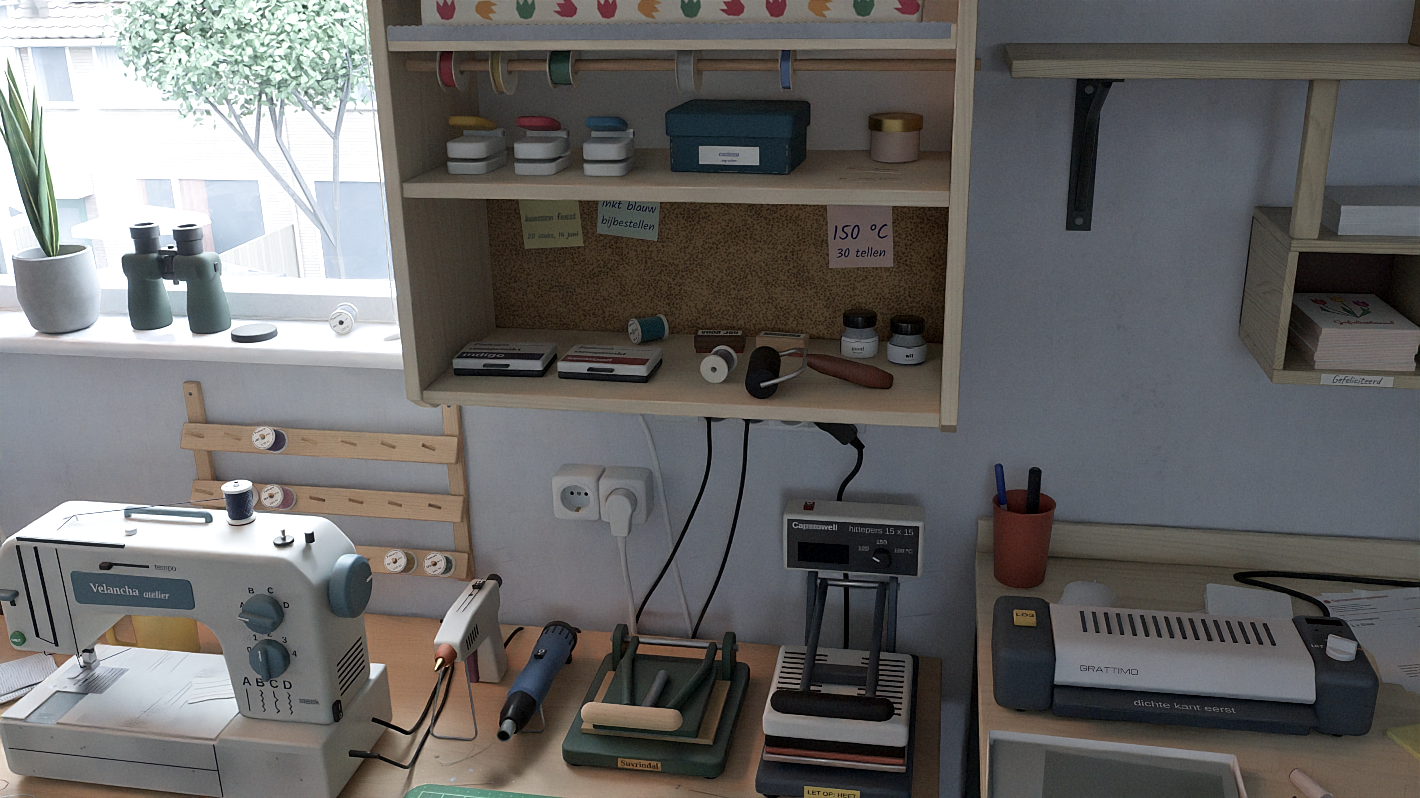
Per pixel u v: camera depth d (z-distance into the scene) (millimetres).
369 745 1481
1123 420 1550
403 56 1328
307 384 1734
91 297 1718
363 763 1487
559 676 1657
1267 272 1365
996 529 1520
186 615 1380
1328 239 1277
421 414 1718
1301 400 1504
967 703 1719
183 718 1429
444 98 1441
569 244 1585
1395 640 1393
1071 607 1338
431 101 1406
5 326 1754
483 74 1533
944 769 1760
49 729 1426
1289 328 1404
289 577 1338
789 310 1564
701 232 1551
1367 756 1202
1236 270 1468
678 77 1274
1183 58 1218
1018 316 1531
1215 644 1258
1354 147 1401
